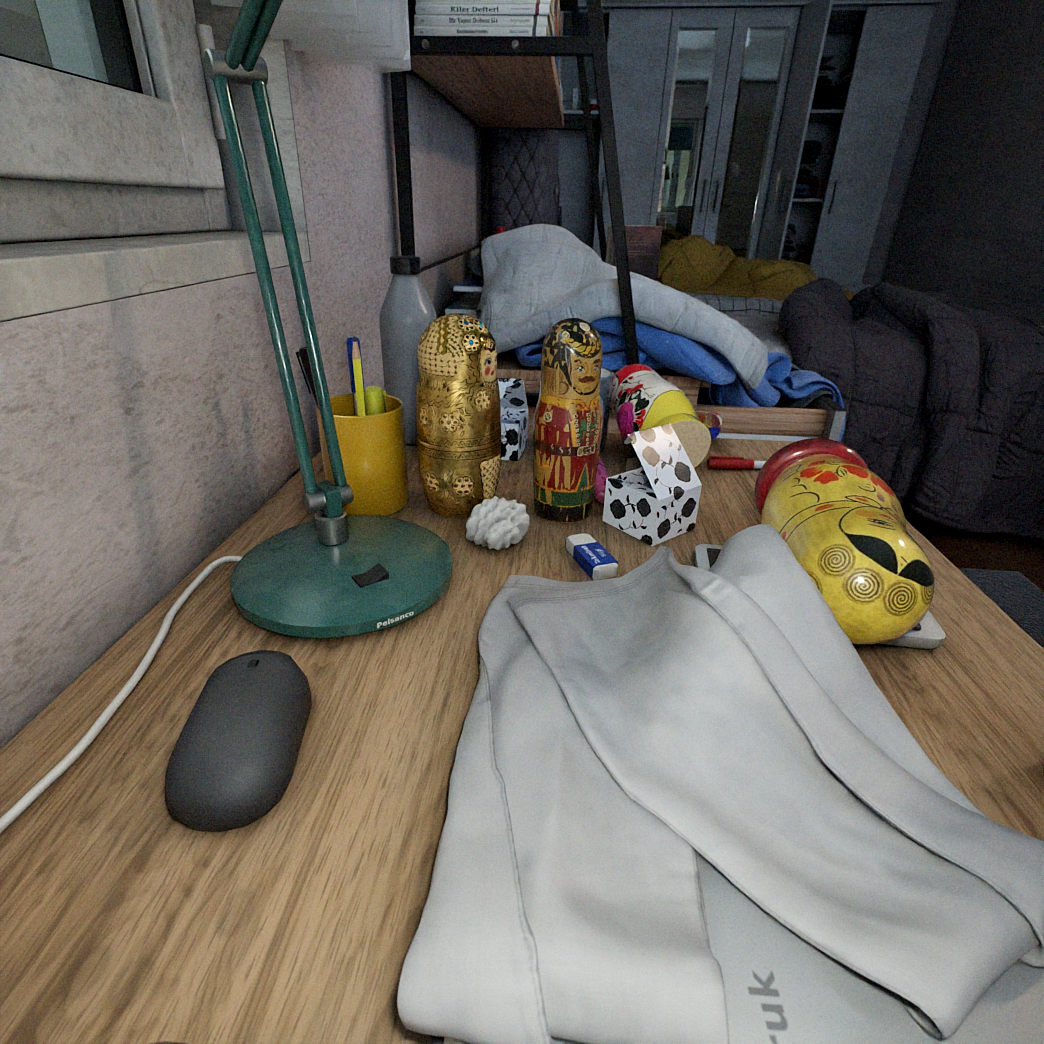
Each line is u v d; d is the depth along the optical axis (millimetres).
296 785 318
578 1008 196
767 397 1184
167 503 489
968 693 390
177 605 448
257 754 300
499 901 221
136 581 459
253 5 344
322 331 773
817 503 410
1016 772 336
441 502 582
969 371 1937
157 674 390
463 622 444
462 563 517
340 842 291
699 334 1059
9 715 360
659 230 1718
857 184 4099
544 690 331
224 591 474
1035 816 313
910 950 216
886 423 2039
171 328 482
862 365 2004
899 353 2007
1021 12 3545
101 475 418
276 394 660
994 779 332
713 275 3789
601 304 1065
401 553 482
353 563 464
